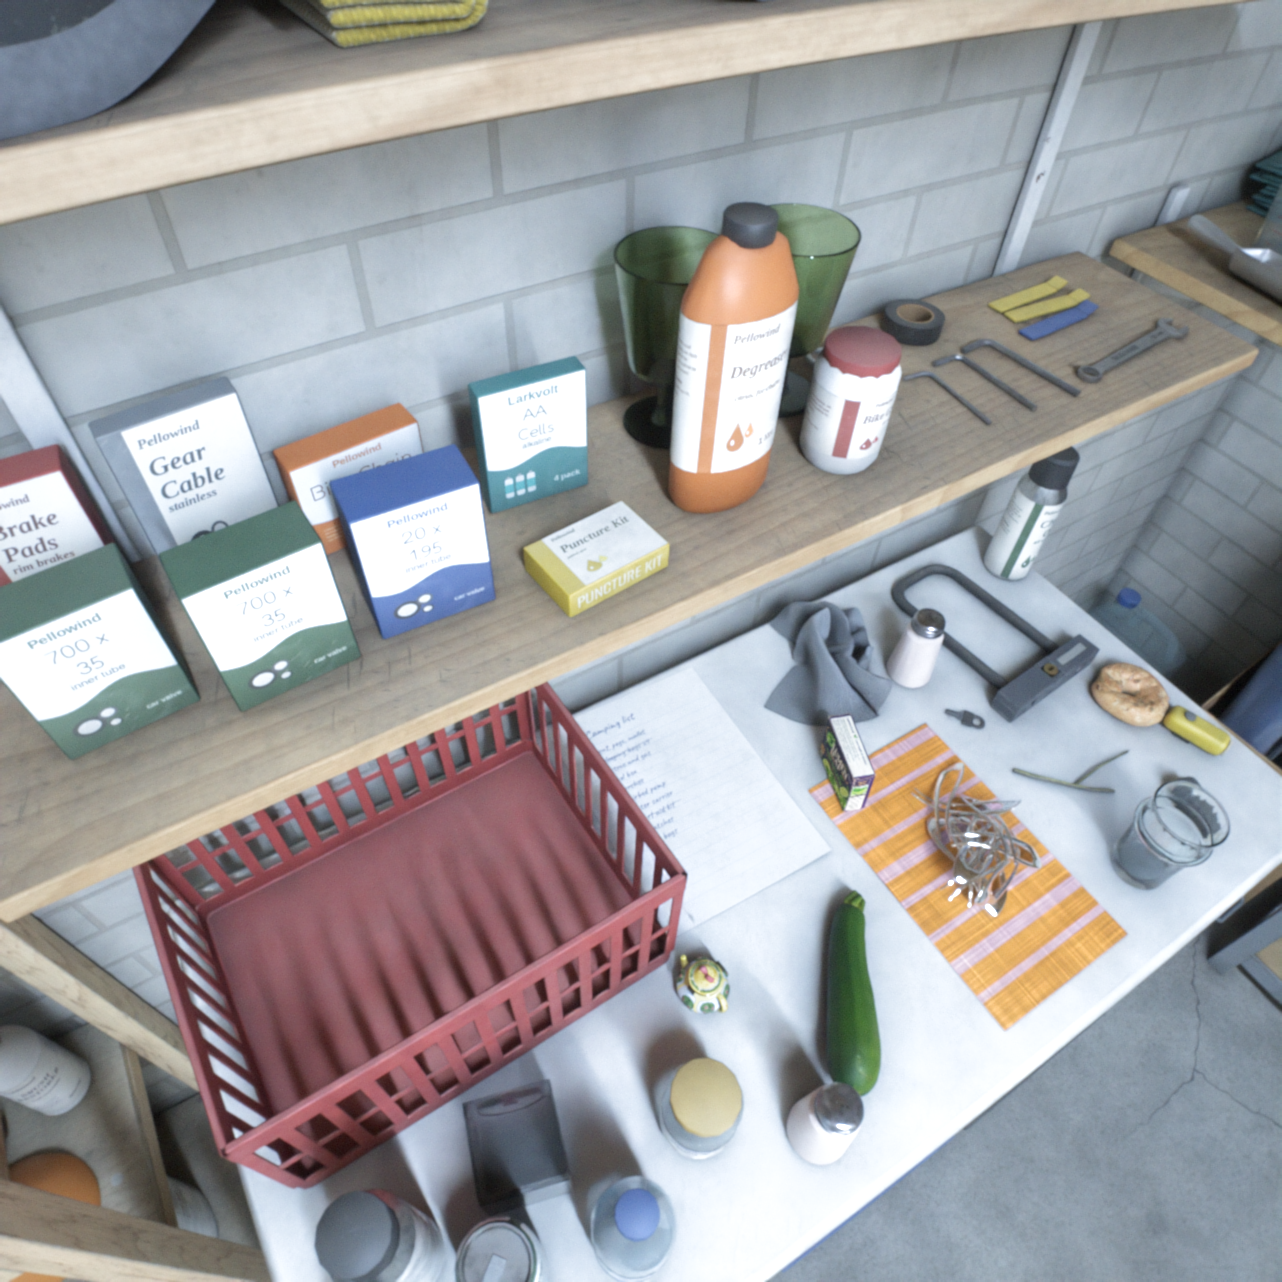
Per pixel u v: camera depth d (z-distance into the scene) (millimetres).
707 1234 717
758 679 1107
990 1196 1357
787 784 1007
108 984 978
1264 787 1011
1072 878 932
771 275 546
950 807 988
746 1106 784
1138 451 1567
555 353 737
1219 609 1803
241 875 921
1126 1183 1367
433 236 611
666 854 733
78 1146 951
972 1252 1307
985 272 969
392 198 577
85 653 483
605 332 750
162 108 274
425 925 885
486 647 592
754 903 912
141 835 495
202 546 496
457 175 589
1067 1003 846
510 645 593
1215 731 1024
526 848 944
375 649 589
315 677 570
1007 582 1228
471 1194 734
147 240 516
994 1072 804
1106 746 1047
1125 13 452
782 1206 732
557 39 325
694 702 1081
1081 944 884
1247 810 991
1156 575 1907
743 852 949
